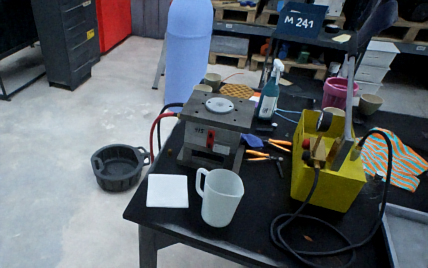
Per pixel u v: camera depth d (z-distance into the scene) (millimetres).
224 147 1004
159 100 3430
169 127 3007
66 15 3146
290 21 2793
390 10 2306
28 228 2063
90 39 3945
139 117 3153
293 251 823
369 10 2749
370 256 830
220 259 1875
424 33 3434
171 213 950
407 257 821
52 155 2673
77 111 3251
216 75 1581
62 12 3076
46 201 2253
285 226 909
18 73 4010
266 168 1112
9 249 1936
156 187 1030
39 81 3821
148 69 4092
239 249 849
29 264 1854
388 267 804
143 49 4673
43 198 2276
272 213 948
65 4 3091
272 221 913
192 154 1094
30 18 3666
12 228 2063
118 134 2917
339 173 883
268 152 1185
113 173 2468
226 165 1044
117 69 4096
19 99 3462
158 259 1876
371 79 3315
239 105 1035
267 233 890
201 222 922
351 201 909
